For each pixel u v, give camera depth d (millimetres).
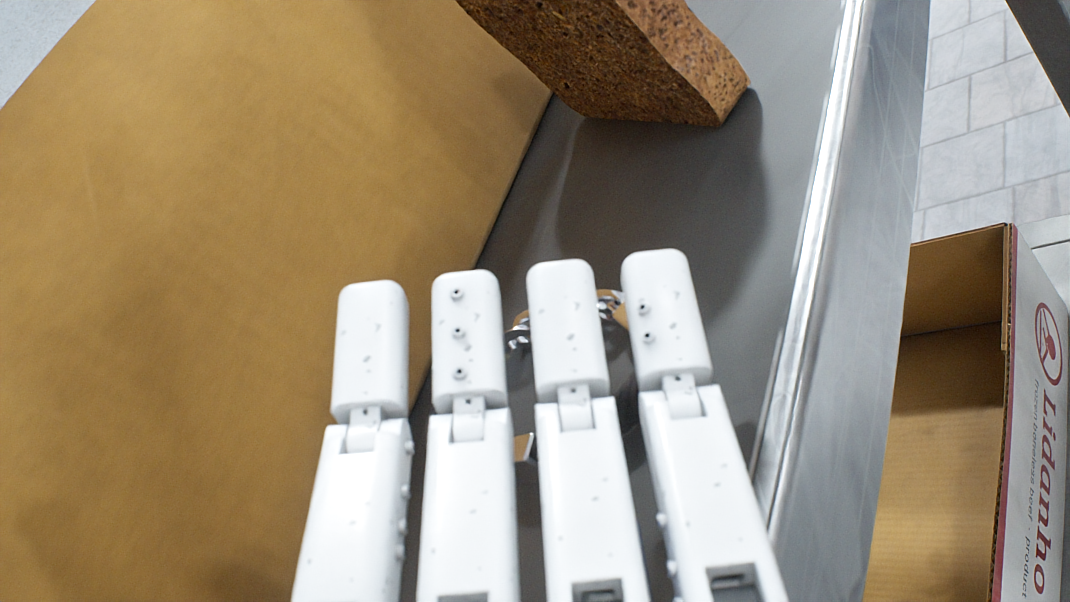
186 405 231
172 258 236
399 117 300
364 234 282
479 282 159
